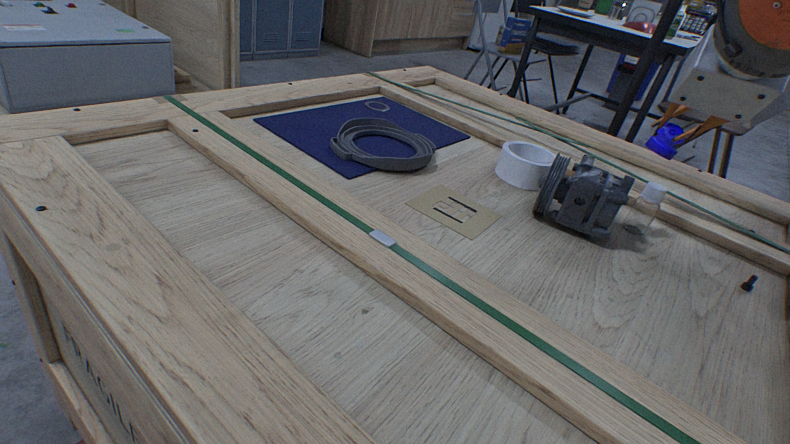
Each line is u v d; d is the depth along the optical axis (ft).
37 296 2.184
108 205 1.572
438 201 2.170
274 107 2.761
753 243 2.288
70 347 2.120
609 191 1.957
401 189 2.209
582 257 1.982
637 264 2.019
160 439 1.173
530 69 15.374
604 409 1.217
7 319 3.321
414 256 1.646
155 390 1.043
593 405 1.222
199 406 1.013
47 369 2.531
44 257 1.458
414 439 1.108
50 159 1.749
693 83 1.612
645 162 3.118
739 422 1.347
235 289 1.427
